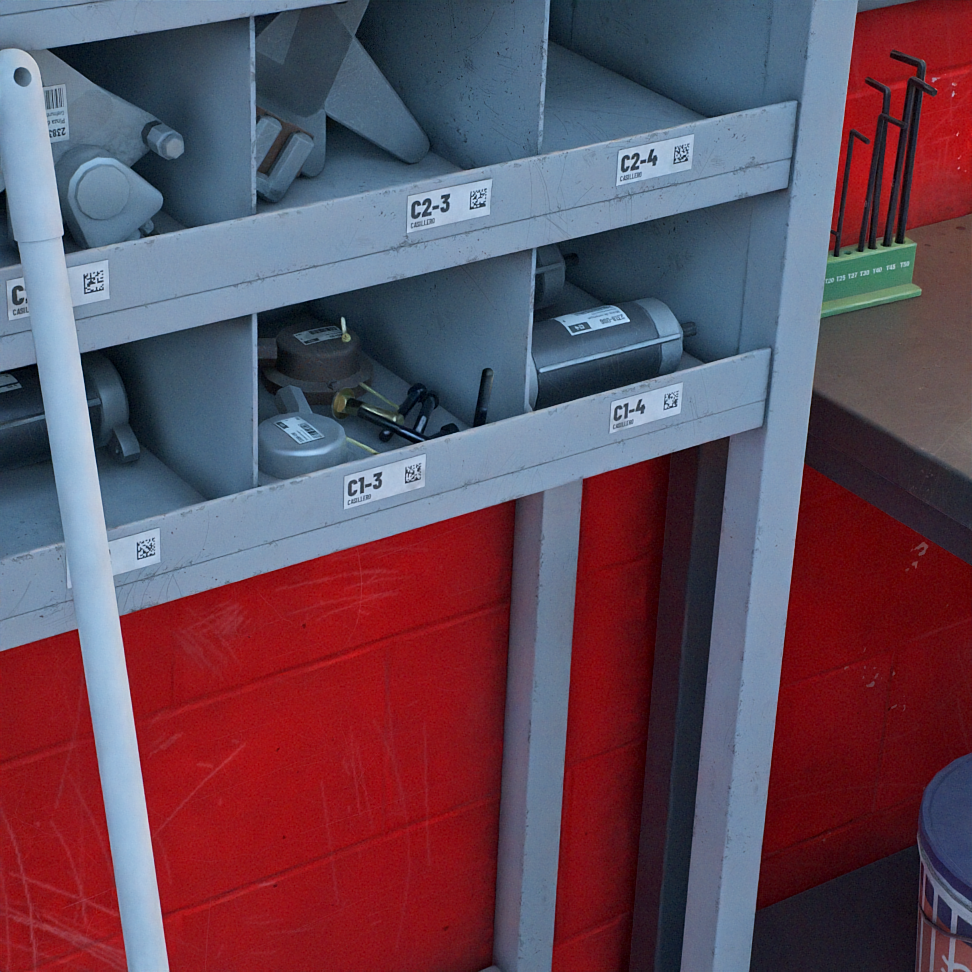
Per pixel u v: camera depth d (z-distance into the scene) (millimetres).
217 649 2003
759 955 2460
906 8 2149
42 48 1362
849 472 1992
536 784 2223
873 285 2117
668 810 2316
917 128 2077
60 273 1370
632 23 1833
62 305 1373
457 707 2187
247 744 2064
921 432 1905
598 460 1732
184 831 2063
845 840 2593
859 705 2514
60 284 1371
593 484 2170
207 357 1588
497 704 2214
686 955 2069
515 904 2286
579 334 1752
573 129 1751
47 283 1367
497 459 1677
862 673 2496
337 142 1711
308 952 2206
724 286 1816
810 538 2365
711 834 1996
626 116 1778
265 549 1594
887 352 2029
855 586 2433
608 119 1772
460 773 2224
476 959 2339
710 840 1999
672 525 2201
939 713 2596
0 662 1887
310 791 2127
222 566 1580
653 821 2341
